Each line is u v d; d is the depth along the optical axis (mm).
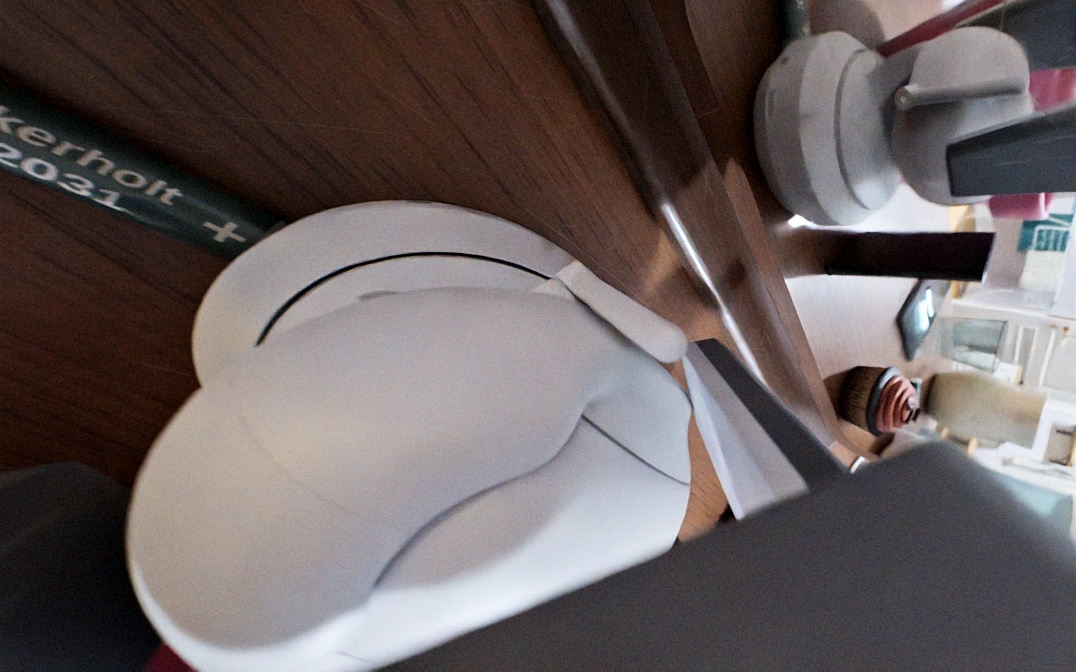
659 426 64
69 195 55
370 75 79
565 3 88
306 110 75
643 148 116
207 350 59
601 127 118
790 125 89
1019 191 71
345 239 65
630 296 148
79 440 68
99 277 64
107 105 58
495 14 90
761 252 137
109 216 62
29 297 59
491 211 106
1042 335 92
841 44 69
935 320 110
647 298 154
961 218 82
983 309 97
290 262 61
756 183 111
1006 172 69
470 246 77
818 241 114
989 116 64
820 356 168
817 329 153
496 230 83
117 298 66
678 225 136
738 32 78
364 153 84
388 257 69
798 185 102
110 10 55
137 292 67
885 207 91
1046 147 63
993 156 69
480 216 82
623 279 144
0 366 59
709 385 53
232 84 67
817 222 109
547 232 119
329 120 78
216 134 68
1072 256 74
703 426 69
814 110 83
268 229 71
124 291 66
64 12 52
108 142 55
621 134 111
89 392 67
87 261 62
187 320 73
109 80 57
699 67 92
